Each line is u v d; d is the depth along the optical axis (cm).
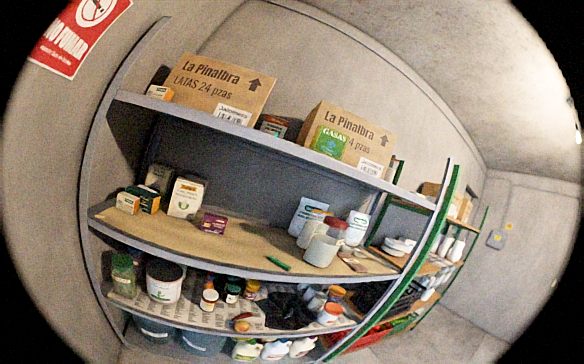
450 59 72.8
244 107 52.9
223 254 47.8
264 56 77.7
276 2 71.6
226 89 50.3
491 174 179.2
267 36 75.8
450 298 158.0
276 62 80.0
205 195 80.3
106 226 30.9
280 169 89.0
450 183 71.8
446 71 87.1
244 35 72.3
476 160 164.8
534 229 71.5
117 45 20.6
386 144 65.2
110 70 24.5
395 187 54.5
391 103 104.0
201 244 48.3
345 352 78.7
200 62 46.3
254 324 55.8
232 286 66.7
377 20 73.3
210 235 56.6
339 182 99.6
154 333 43.1
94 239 37.1
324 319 64.6
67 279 15.6
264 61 78.3
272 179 88.6
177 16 33.3
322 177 96.1
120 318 42.6
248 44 74.1
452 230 223.2
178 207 58.2
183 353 47.0
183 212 59.6
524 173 113.0
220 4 49.1
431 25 54.1
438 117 123.0
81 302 17.3
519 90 41.5
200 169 78.1
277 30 76.4
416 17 54.5
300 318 65.5
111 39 16.9
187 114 34.7
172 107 33.4
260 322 58.2
